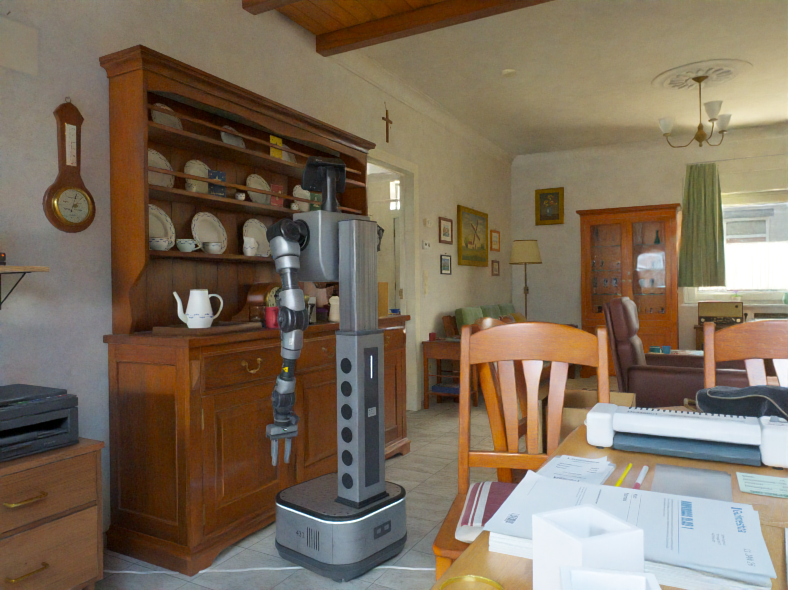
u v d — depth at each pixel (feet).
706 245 20.855
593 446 3.783
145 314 8.413
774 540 2.373
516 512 2.456
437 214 17.891
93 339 7.808
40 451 5.626
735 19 11.916
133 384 7.703
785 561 2.194
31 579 5.401
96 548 5.978
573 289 23.486
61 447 5.838
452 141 19.008
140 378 7.634
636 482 2.996
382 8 11.178
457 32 12.371
